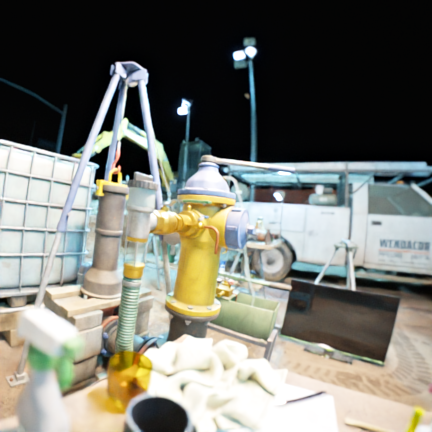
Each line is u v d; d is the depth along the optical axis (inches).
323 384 12.70
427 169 82.47
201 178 40.89
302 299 65.67
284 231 146.58
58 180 65.69
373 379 36.56
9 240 56.32
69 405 11.82
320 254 125.39
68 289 57.61
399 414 7.55
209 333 75.63
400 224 91.33
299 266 202.84
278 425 9.72
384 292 104.00
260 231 93.07
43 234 63.47
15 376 41.35
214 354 16.06
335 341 53.13
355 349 47.45
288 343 64.53
